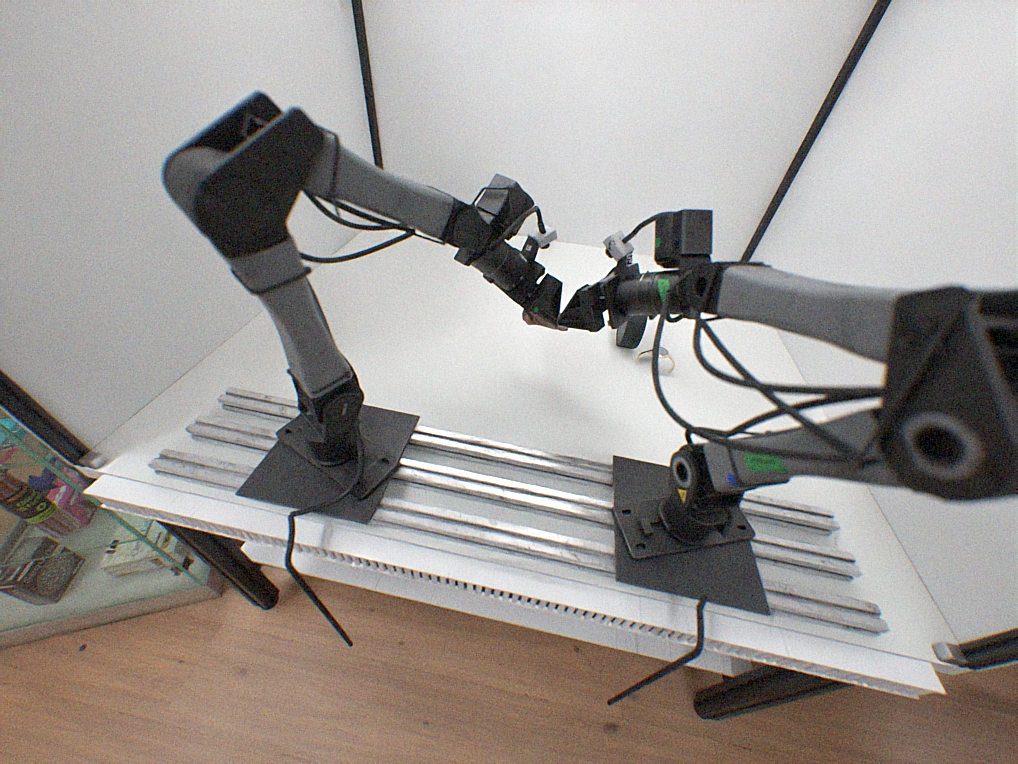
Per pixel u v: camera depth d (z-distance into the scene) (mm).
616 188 1165
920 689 458
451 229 479
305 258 435
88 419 567
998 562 464
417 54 1036
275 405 635
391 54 1046
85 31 485
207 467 548
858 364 723
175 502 534
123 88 535
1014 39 556
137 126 560
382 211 404
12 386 464
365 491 520
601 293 556
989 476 201
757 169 1069
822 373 810
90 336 551
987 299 249
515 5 937
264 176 300
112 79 521
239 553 861
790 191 1058
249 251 327
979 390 203
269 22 748
